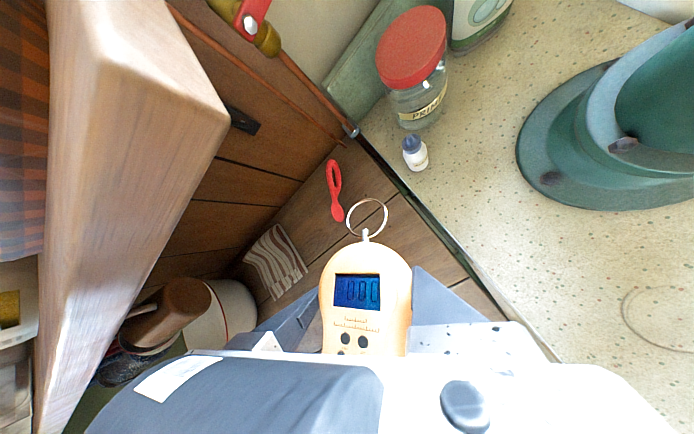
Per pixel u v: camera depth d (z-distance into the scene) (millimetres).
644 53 143
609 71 152
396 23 191
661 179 171
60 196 50
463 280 289
